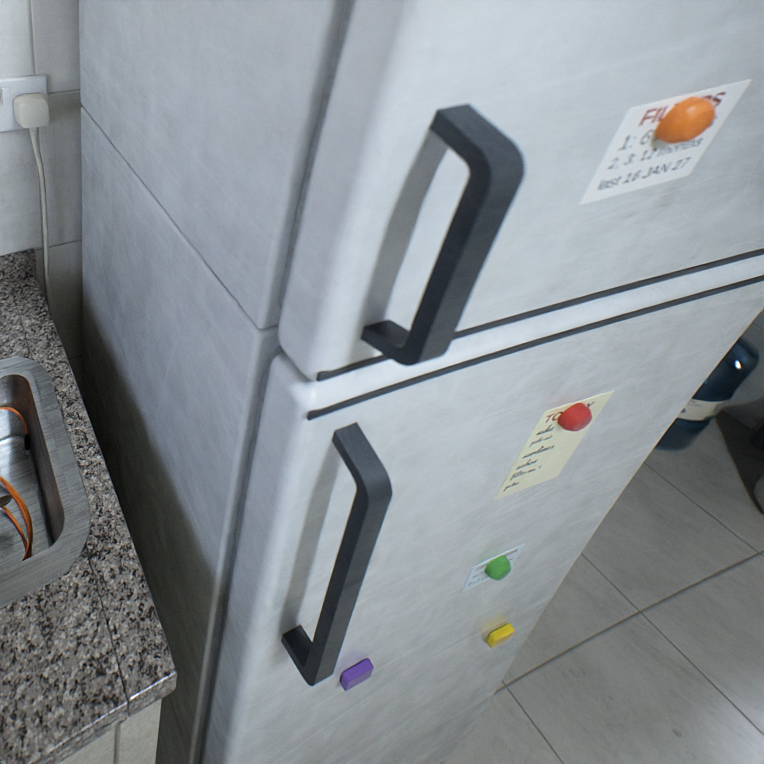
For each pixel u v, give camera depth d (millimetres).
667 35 370
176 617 832
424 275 410
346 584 503
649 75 385
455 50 310
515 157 312
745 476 1778
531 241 439
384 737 955
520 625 966
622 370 625
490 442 598
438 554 693
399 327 410
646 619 1458
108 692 564
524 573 849
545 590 926
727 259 571
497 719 1284
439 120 327
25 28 815
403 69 307
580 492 770
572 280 492
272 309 474
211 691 784
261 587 571
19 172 926
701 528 1643
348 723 850
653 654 1405
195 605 750
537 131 373
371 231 362
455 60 314
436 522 646
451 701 1018
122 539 663
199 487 670
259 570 565
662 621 1459
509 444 617
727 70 413
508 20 313
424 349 369
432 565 702
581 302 515
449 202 377
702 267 562
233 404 551
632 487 1714
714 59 401
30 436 875
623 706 1327
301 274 411
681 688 1364
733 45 400
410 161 342
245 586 600
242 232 477
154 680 571
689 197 488
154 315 715
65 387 822
